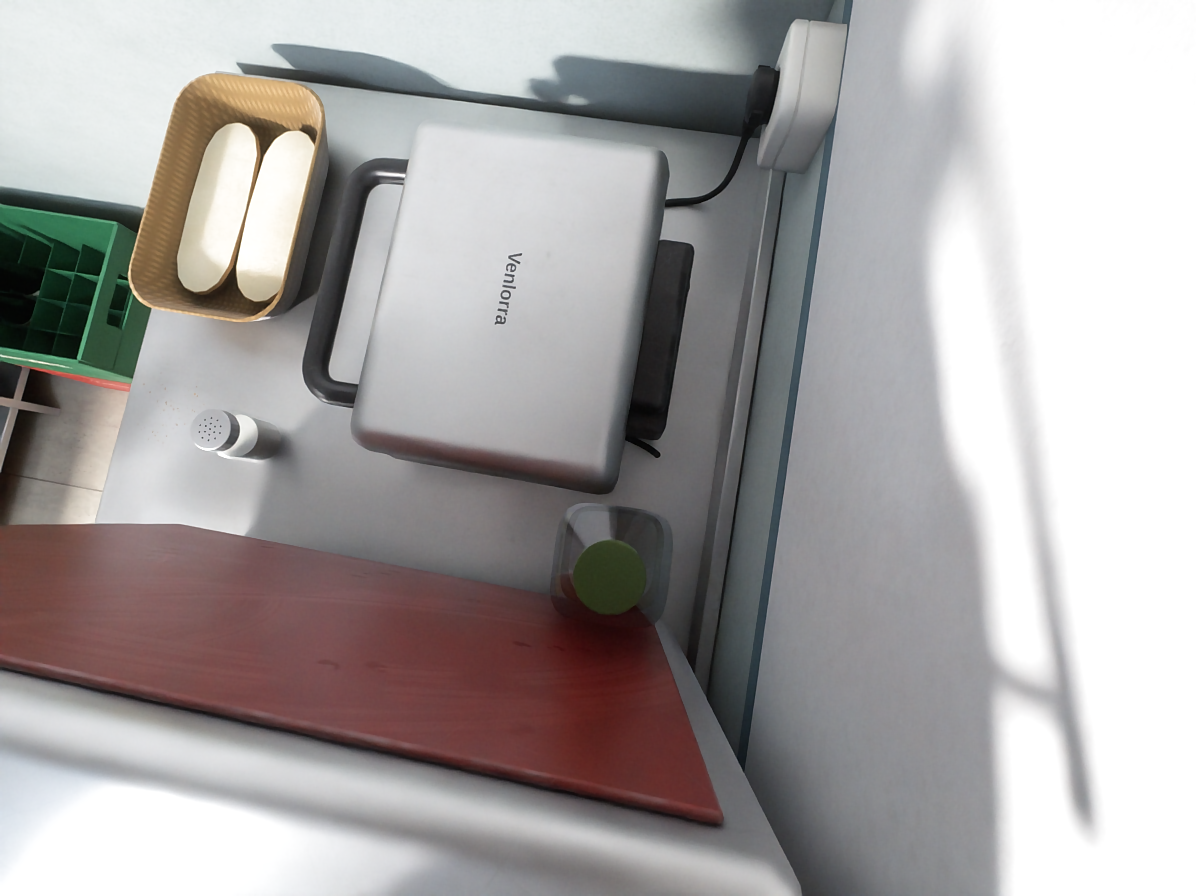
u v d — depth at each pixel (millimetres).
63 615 221
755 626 393
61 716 157
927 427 210
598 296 488
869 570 237
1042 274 161
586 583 307
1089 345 140
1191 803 99
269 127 649
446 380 488
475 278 497
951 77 239
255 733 163
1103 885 113
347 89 660
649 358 505
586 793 160
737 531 503
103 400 1620
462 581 486
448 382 487
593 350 483
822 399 334
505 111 645
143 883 145
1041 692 136
